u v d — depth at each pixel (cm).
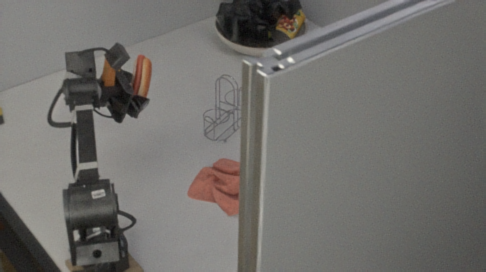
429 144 105.5
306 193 92.3
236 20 235.8
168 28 254.5
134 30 246.0
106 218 123.6
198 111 220.6
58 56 232.8
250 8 238.7
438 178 112.5
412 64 92.6
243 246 95.6
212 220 185.9
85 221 123.0
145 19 246.6
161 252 177.2
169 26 254.4
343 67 84.2
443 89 100.3
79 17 230.5
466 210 124.8
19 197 190.7
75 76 161.6
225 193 191.8
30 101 222.6
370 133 94.5
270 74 78.1
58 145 207.1
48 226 183.0
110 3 235.0
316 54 81.2
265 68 78.8
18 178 196.2
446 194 117.0
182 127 214.5
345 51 82.9
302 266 100.5
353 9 243.9
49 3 221.6
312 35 84.2
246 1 240.4
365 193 101.3
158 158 203.7
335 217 99.5
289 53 82.1
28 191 192.5
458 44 97.0
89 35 236.1
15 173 197.7
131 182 196.0
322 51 81.7
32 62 228.1
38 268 177.0
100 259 128.4
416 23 88.7
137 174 198.5
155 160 203.1
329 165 92.4
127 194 192.4
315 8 258.8
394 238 113.4
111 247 128.5
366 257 110.8
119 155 204.3
